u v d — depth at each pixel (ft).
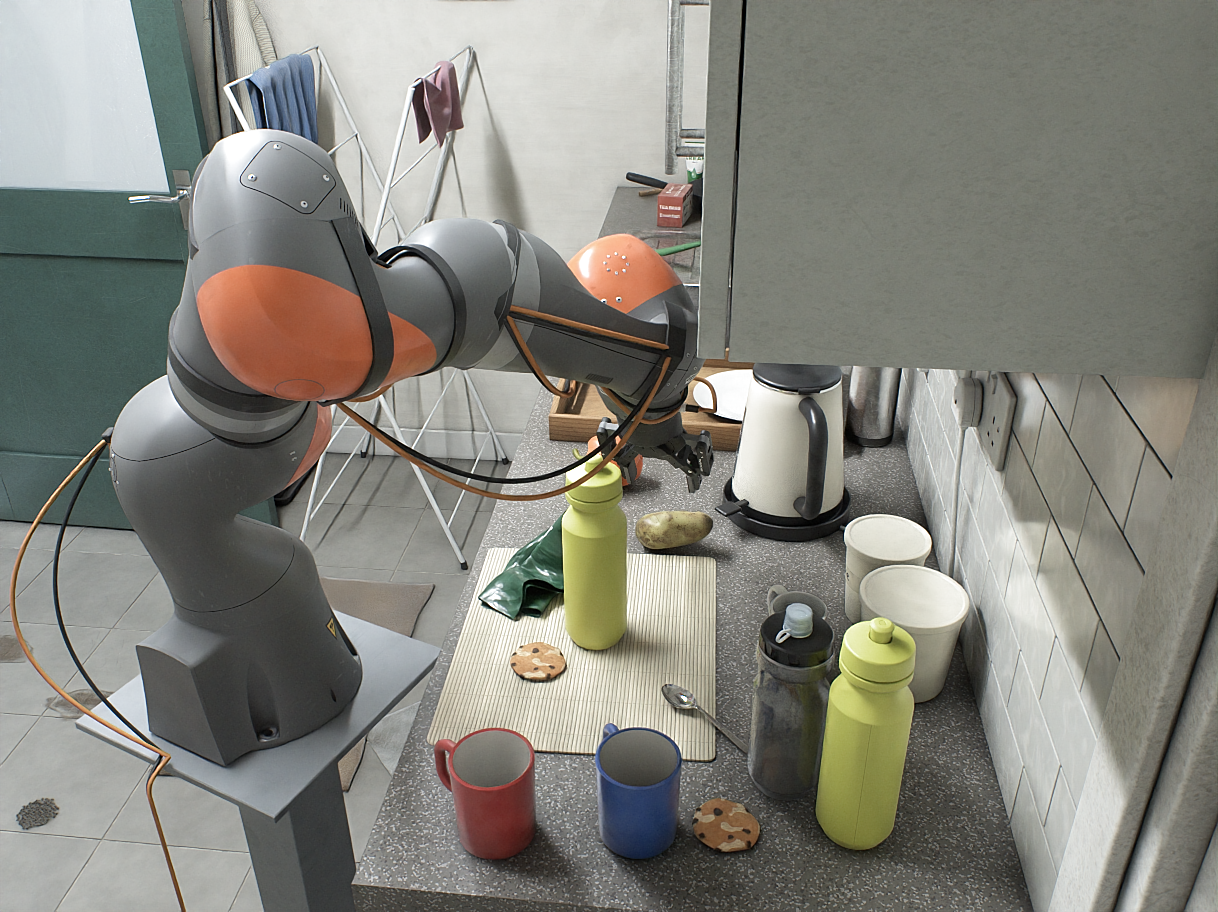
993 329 2.153
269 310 2.613
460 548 10.213
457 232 3.107
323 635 4.383
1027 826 3.235
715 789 3.575
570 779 3.622
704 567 4.674
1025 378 3.479
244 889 6.855
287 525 10.605
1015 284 2.104
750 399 4.791
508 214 10.378
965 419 3.908
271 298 2.615
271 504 10.194
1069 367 2.173
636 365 3.439
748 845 3.344
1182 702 2.324
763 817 3.469
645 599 4.478
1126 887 2.562
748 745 3.750
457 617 4.403
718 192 2.089
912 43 1.916
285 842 4.802
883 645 3.032
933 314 2.153
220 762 4.175
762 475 4.810
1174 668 2.253
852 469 5.419
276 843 4.847
